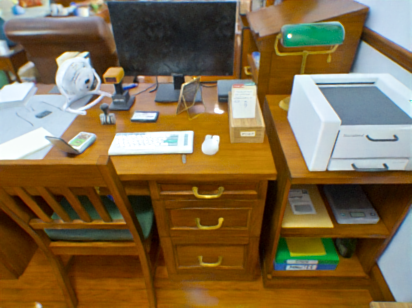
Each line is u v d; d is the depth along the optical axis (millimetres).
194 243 1197
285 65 1479
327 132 811
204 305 1306
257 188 984
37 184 805
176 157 993
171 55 1256
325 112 827
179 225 1136
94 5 4502
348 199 1233
